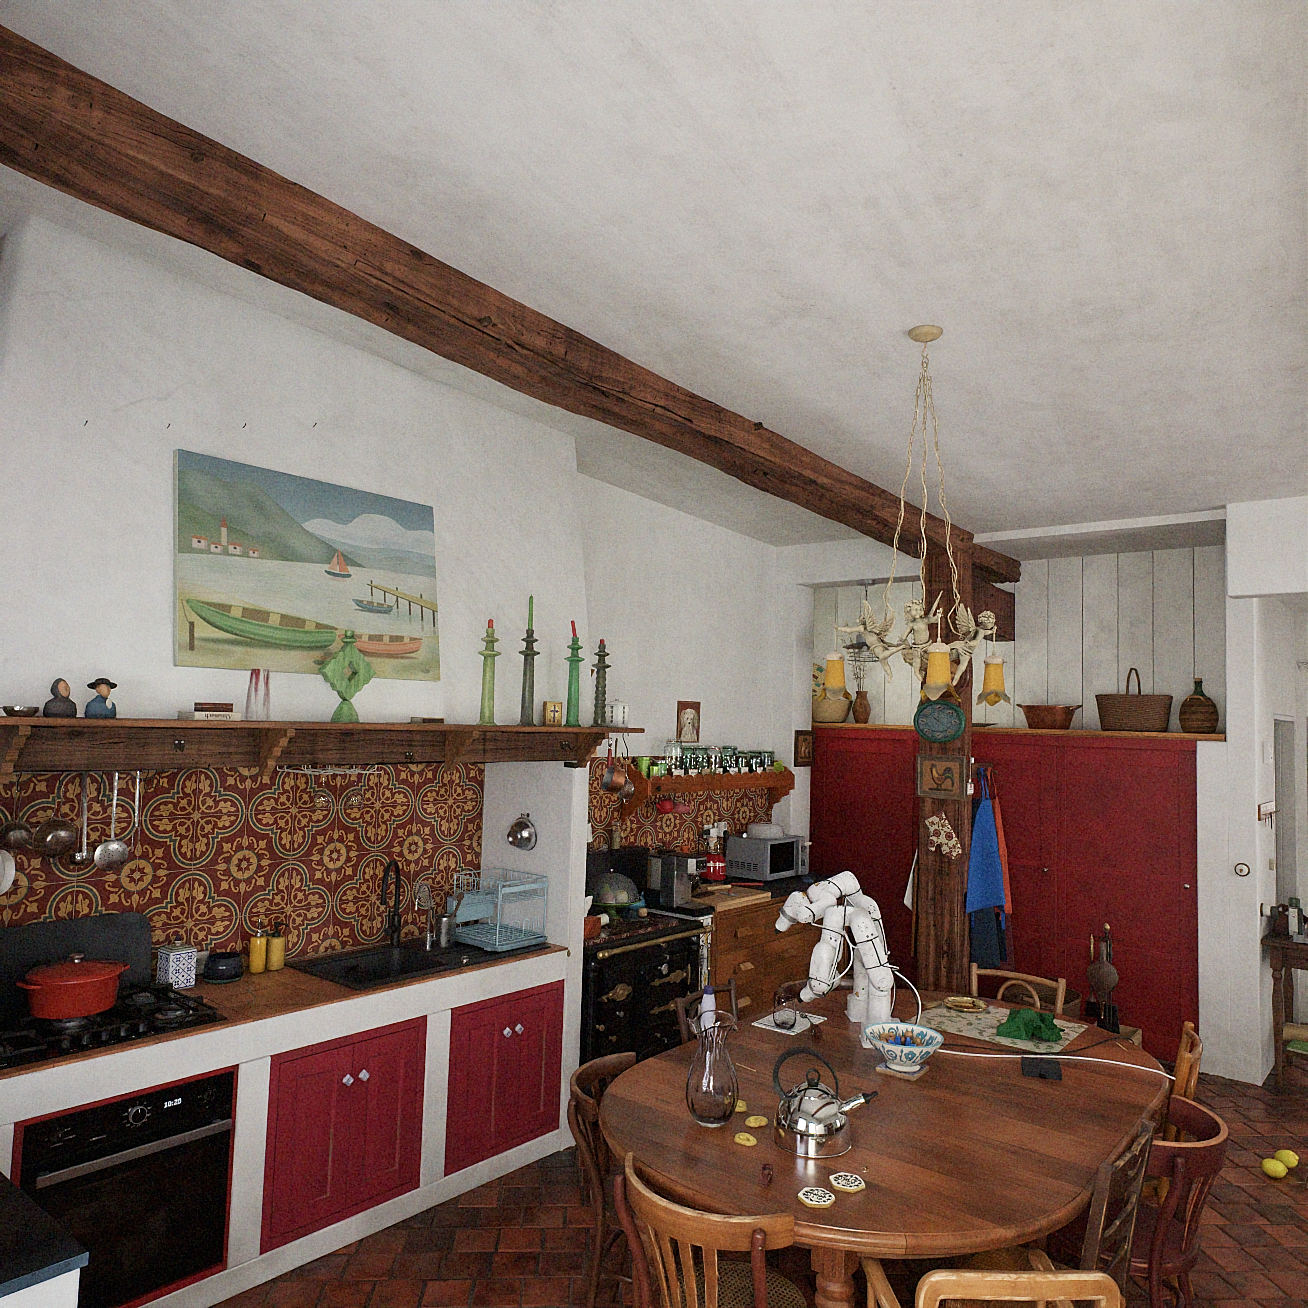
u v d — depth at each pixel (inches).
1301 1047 213.01
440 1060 149.83
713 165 99.36
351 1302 124.12
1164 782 228.35
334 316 140.50
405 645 147.70
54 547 113.53
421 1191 146.72
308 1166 133.15
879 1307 126.67
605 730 168.26
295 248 110.04
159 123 96.57
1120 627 249.26
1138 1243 108.11
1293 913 216.64
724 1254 137.70
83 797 131.13
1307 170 94.46
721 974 208.90
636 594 224.32
